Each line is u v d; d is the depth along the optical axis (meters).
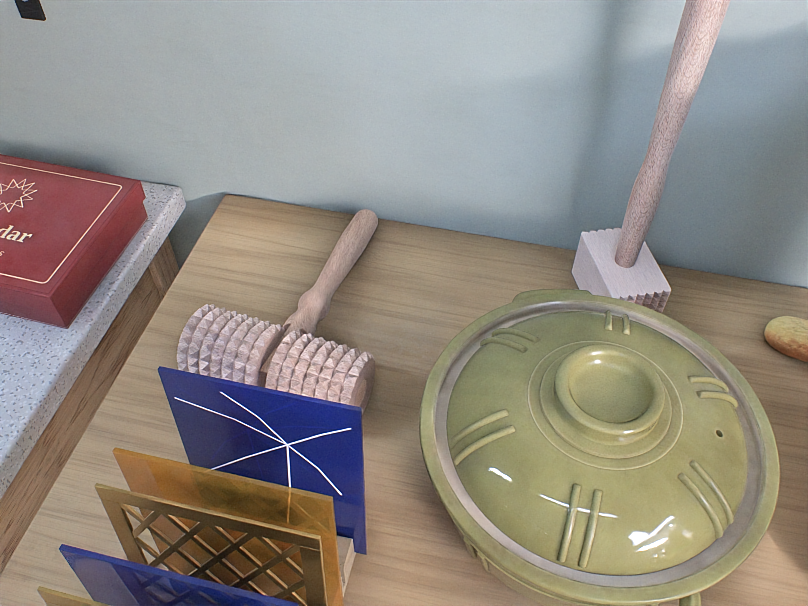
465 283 0.690
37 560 0.519
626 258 0.626
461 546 0.525
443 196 0.716
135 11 0.641
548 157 0.654
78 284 0.653
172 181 0.789
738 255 0.685
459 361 0.528
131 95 0.713
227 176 0.764
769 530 0.532
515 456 0.444
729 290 0.684
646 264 0.637
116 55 0.681
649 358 0.485
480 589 0.505
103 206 0.690
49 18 0.668
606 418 0.445
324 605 0.397
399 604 0.499
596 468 0.433
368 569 0.515
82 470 0.565
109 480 0.559
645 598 0.410
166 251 0.816
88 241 0.660
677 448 0.442
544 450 0.442
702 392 0.468
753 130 0.589
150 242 0.737
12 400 0.606
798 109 0.567
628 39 0.558
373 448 0.577
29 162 0.733
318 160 0.719
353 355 0.565
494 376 0.482
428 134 0.666
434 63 0.612
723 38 0.540
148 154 0.767
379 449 0.576
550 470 0.435
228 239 0.729
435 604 0.499
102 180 0.715
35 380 0.619
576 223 0.703
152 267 0.799
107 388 0.760
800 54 0.536
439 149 0.676
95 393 0.739
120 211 0.693
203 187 0.784
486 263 0.707
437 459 0.467
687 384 0.473
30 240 0.661
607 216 0.688
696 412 0.459
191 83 0.685
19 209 0.688
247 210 0.757
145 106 0.719
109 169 0.798
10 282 0.627
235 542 0.372
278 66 0.649
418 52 0.607
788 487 0.554
